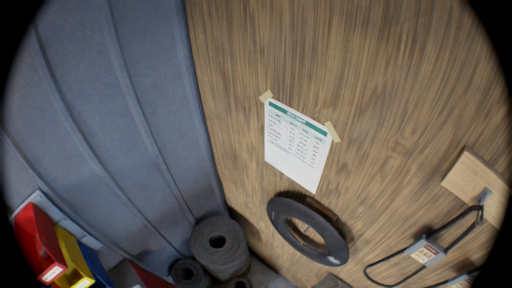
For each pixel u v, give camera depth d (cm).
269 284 170.9
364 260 73.3
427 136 34.9
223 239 137.2
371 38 33.4
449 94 27.5
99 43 50.8
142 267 119.9
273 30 47.7
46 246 41.0
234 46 60.0
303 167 69.2
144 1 53.7
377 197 53.2
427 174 38.5
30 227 47.9
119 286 89.6
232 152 99.7
